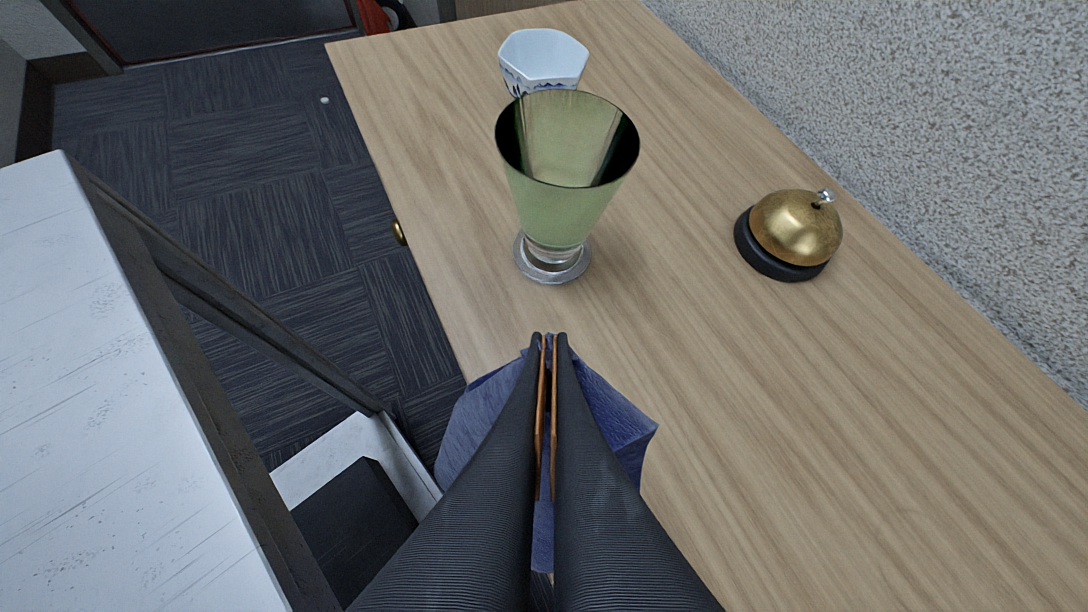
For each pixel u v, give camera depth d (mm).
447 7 1373
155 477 203
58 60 1541
